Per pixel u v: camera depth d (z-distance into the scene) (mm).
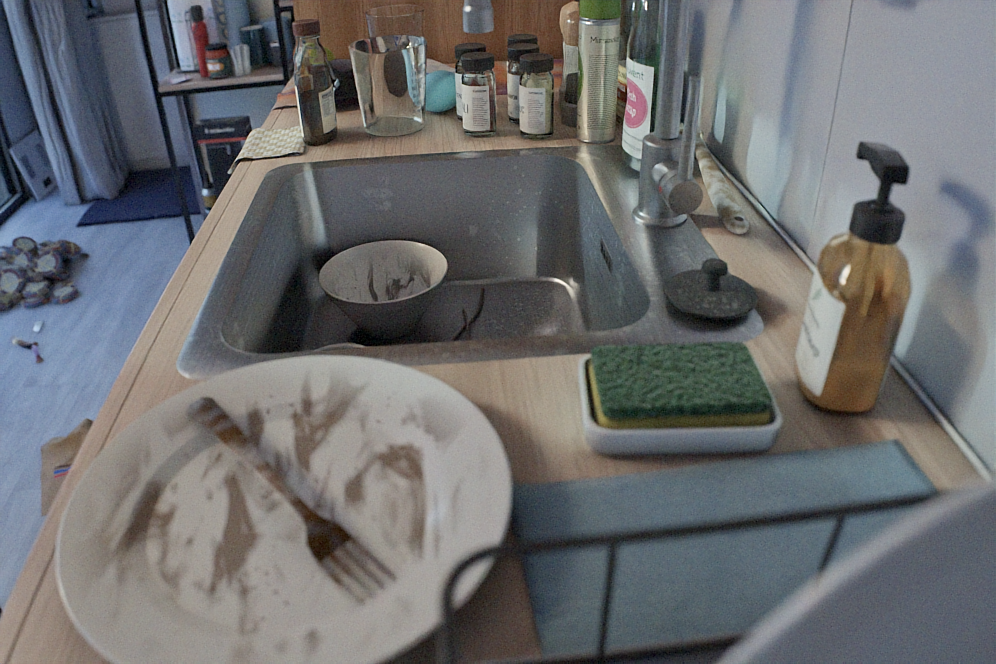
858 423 474
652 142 682
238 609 356
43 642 341
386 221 921
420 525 404
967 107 422
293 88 1192
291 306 831
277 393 490
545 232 948
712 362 477
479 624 357
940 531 138
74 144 3030
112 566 366
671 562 384
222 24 2428
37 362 2147
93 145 3056
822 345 463
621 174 835
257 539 396
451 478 424
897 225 420
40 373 2105
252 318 674
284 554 387
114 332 2288
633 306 660
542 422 485
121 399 511
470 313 916
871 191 547
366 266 919
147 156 3489
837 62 574
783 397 500
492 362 541
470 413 459
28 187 3235
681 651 303
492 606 366
